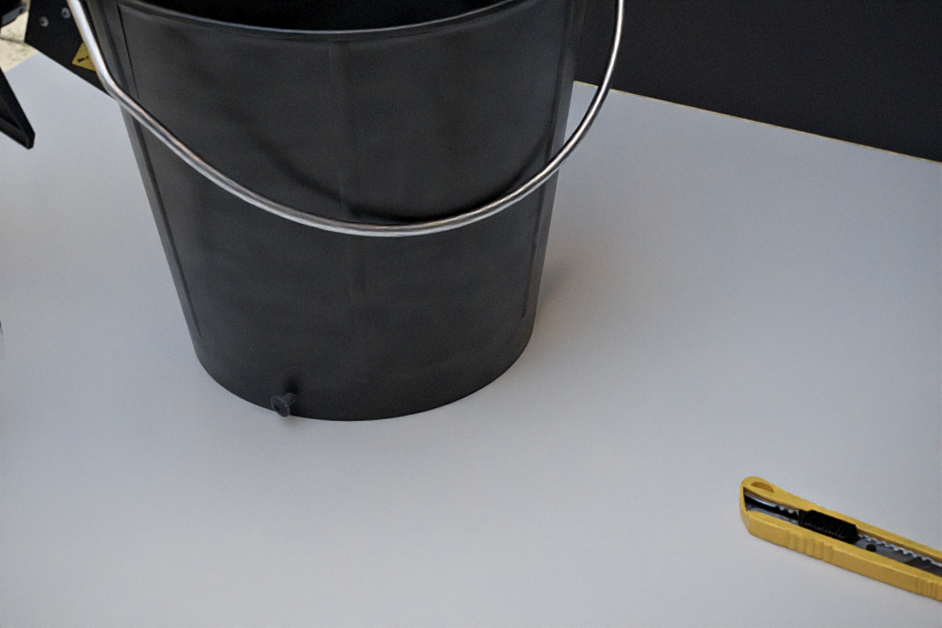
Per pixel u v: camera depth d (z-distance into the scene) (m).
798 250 1.333
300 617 1.050
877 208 1.375
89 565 1.089
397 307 1.138
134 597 1.067
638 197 1.396
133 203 1.408
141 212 1.398
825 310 1.274
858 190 1.396
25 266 1.343
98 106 1.531
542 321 1.272
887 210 1.373
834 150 1.443
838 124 1.449
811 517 1.086
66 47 1.277
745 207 1.381
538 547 1.091
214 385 1.224
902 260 1.320
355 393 1.176
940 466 1.140
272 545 1.099
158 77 1.072
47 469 1.160
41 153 1.472
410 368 1.170
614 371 1.225
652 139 1.464
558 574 1.072
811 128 1.461
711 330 1.259
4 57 3.353
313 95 1.041
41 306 1.302
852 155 1.437
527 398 1.204
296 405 1.189
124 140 1.485
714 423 1.179
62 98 1.543
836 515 1.090
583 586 1.064
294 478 1.147
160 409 1.205
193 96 1.064
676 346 1.245
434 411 1.196
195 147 1.089
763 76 1.460
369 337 1.148
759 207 1.381
